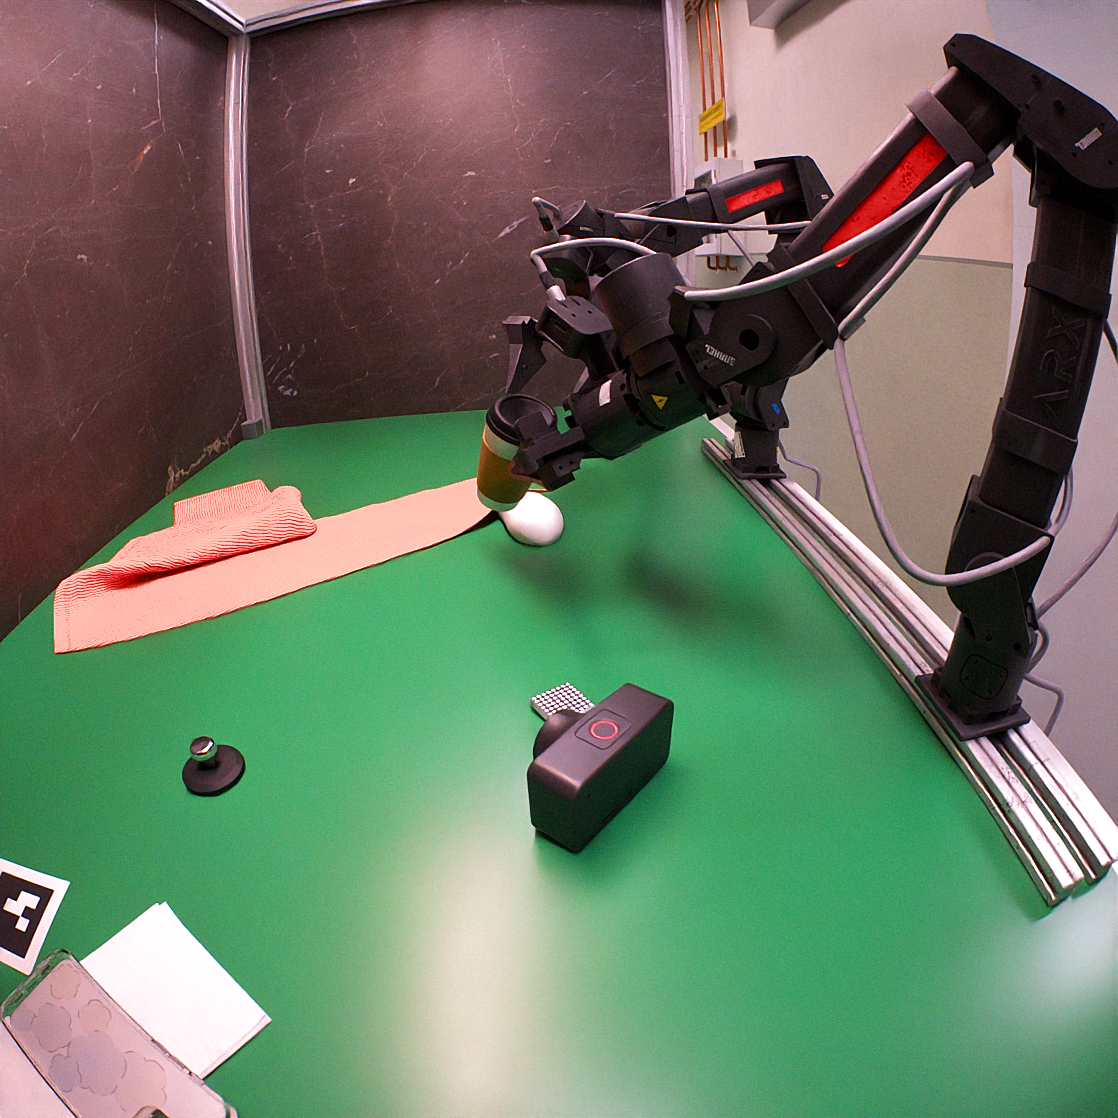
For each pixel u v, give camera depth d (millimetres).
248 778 358
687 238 614
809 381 1934
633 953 254
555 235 520
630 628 518
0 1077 106
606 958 252
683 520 722
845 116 1333
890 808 319
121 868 273
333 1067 191
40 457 569
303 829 323
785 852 302
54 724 382
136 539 723
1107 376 652
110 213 638
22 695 410
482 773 371
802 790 343
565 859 310
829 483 1867
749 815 330
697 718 412
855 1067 179
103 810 312
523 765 377
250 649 495
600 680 455
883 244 281
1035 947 205
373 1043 206
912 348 1307
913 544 1404
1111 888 216
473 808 345
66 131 472
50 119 428
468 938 264
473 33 920
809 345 330
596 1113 178
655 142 1052
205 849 300
